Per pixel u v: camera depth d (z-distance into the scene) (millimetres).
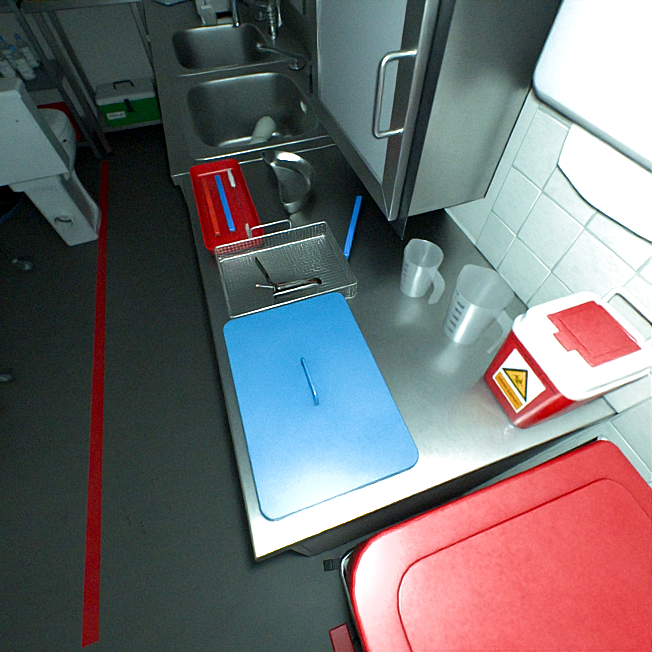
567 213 570
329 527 493
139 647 1089
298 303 644
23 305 1868
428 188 678
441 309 709
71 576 1193
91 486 1354
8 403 1552
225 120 1462
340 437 504
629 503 488
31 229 2217
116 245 2125
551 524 474
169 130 1131
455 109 564
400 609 425
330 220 870
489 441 559
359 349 587
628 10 315
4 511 1308
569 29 366
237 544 1241
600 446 539
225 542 1245
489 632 412
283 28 1670
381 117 636
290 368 568
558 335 442
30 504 1321
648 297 487
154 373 1629
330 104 861
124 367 1649
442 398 601
